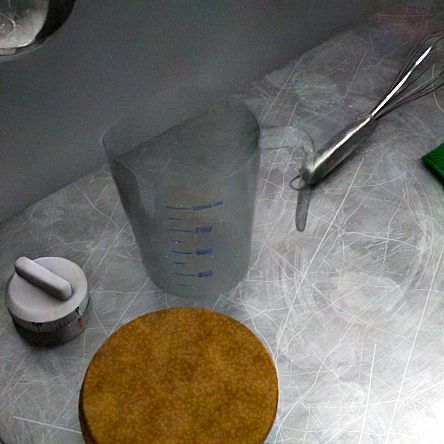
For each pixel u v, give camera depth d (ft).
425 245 2.529
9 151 2.492
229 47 2.876
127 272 2.489
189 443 2.000
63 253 2.545
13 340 2.337
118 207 2.668
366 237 2.556
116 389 2.104
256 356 2.158
